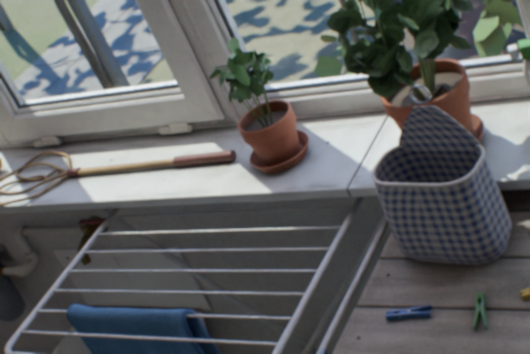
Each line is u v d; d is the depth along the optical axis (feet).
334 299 6.657
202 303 7.748
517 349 4.538
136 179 6.896
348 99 6.404
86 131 7.591
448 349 4.707
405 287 5.194
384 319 5.053
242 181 6.308
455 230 4.982
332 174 5.960
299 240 6.846
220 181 6.417
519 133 5.550
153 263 7.680
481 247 4.999
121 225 7.236
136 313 5.892
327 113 6.542
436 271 5.202
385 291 5.230
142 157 7.138
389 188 5.025
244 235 7.057
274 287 7.293
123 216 6.955
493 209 4.985
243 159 6.536
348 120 6.417
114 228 7.651
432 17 5.056
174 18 6.519
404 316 4.988
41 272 8.493
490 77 5.858
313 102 6.545
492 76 5.854
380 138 6.083
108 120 7.404
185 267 7.243
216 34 6.518
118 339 6.079
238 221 6.986
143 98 7.161
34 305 8.895
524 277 4.907
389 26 5.370
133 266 7.817
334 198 6.441
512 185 5.252
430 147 5.154
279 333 7.274
